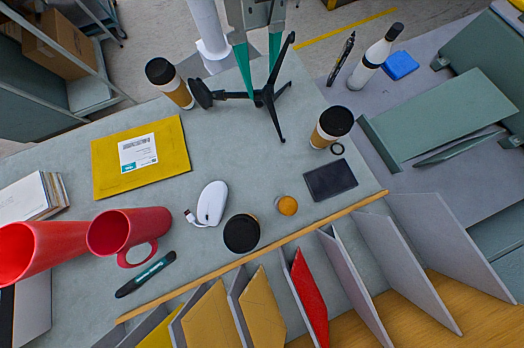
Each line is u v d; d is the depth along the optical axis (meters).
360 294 0.196
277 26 0.228
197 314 0.220
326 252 0.282
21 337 0.244
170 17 1.542
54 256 0.237
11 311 0.243
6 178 0.345
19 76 0.960
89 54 1.223
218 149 0.344
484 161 0.377
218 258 0.293
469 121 0.354
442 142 0.361
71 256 0.266
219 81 0.385
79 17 1.318
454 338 0.176
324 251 0.289
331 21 1.459
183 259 0.295
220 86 0.382
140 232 0.234
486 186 0.364
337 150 0.334
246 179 0.326
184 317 0.205
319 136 0.269
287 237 0.285
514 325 0.165
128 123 0.367
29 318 0.257
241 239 0.201
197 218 0.311
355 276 0.192
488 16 0.340
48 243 0.230
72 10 1.340
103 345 0.238
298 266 0.244
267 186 0.321
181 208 0.317
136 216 0.235
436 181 0.370
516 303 0.180
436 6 1.457
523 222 0.320
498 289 0.188
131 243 0.224
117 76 1.396
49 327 0.273
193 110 0.369
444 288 0.232
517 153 0.379
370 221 0.247
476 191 0.362
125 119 0.370
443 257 0.240
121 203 0.323
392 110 0.395
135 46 1.471
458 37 0.390
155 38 1.485
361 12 1.472
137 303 0.280
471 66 0.390
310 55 1.377
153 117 0.368
